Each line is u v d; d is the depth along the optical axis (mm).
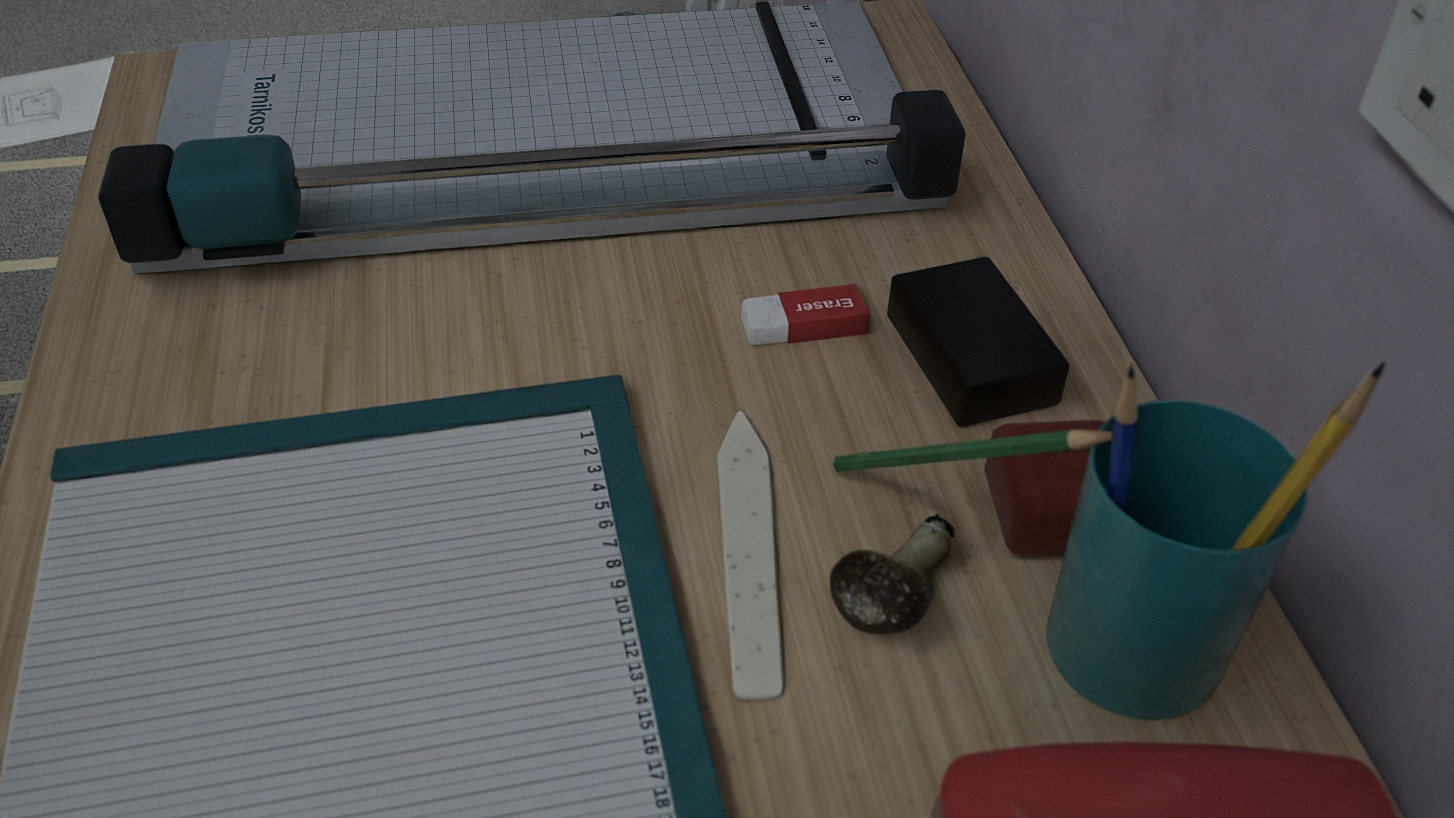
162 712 469
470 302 641
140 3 2364
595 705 475
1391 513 480
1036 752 406
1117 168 664
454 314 635
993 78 816
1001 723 480
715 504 552
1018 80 777
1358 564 503
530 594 510
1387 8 452
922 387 605
